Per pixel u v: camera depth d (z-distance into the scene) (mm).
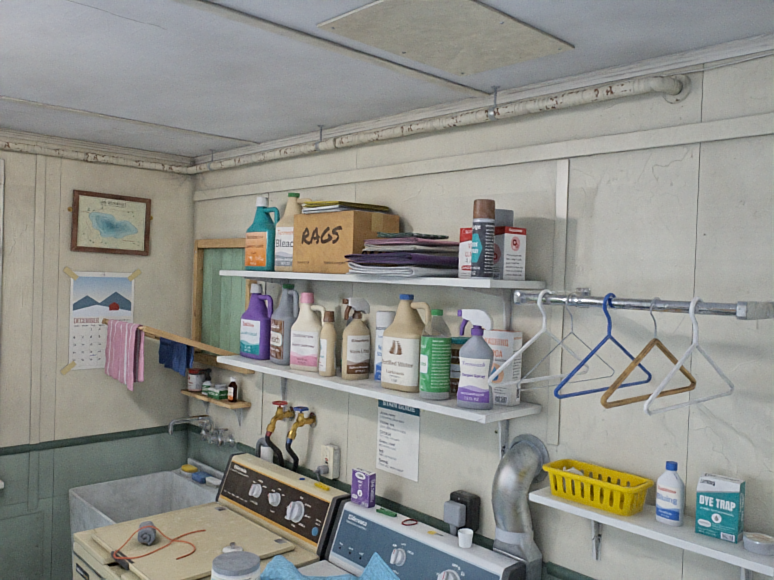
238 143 2902
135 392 3177
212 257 3195
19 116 2511
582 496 1679
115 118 2456
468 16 1386
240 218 3029
